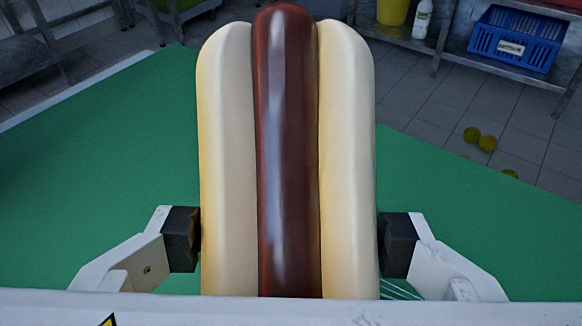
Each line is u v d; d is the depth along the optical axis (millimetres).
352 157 114
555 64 1830
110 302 80
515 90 1962
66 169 490
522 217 418
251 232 122
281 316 78
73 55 2354
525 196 440
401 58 2227
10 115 1898
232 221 116
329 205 121
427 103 1890
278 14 110
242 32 117
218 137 113
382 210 430
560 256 381
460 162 484
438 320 78
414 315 79
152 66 682
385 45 2350
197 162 495
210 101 113
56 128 555
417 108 1861
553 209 425
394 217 124
